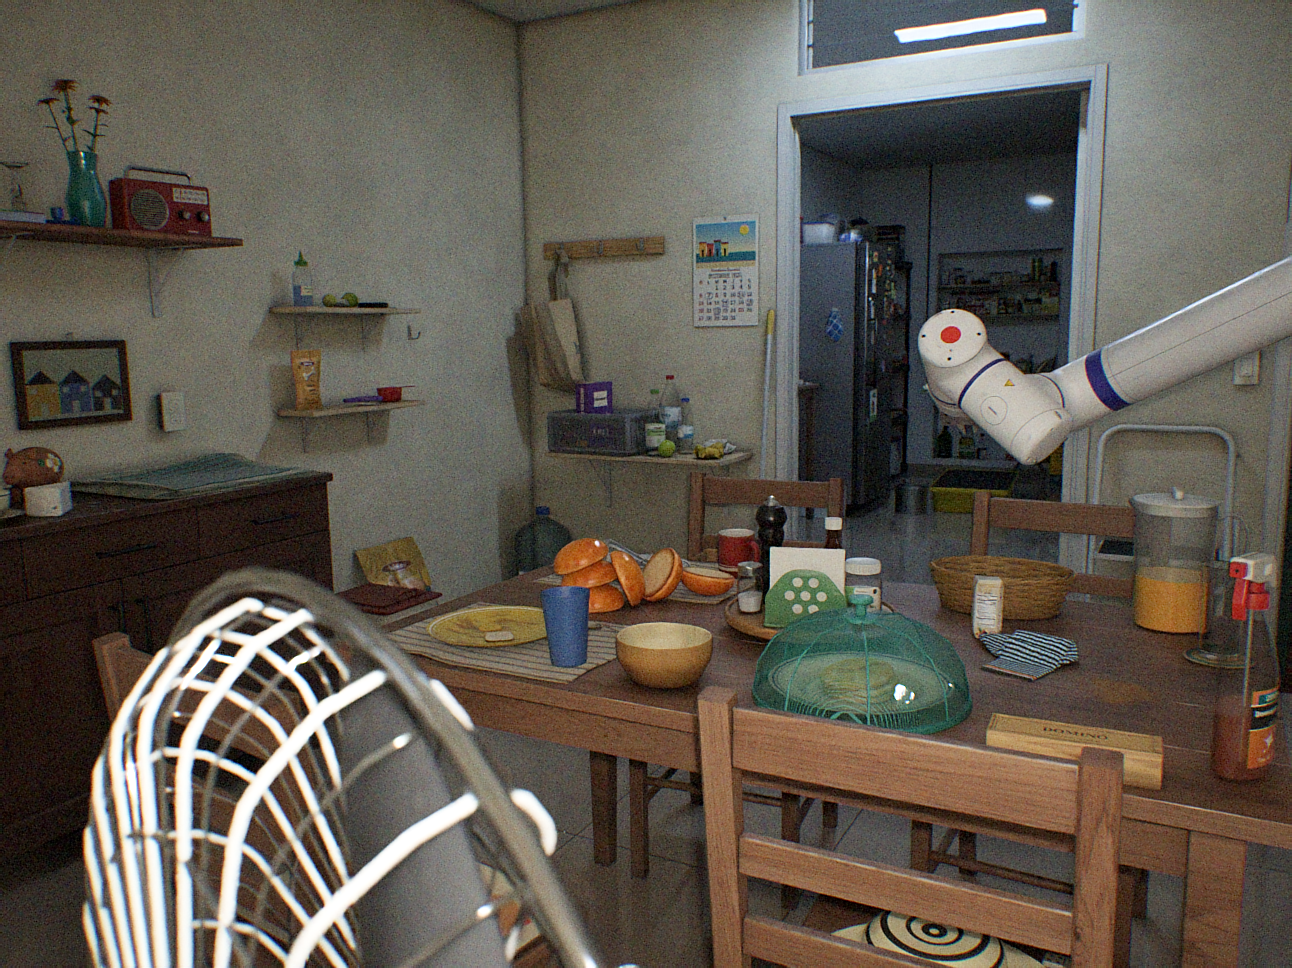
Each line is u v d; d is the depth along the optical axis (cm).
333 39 358.4
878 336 690.3
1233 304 139.5
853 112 391.0
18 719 232.1
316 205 356.1
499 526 460.2
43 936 221.4
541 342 454.5
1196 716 137.6
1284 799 113.5
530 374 472.9
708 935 218.0
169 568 263.7
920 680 148.0
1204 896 117.0
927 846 201.1
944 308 879.0
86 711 246.3
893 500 754.7
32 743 235.2
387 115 383.6
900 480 850.8
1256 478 339.2
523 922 31.2
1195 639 170.8
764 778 143.6
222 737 114.0
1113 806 87.7
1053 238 827.8
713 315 424.3
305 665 306.4
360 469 382.3
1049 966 132.7
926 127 700.5
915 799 96.9
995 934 96.9
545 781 293.6
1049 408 148.8
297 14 344.0
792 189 405.0
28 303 271.7
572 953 22.1
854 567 174.8
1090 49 345.2
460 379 430.2
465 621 184.1
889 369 717.3
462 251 426.3
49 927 224.7
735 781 107.0
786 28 393.6
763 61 399.8
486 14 430.8
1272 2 319.4
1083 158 363.3
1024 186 832.9
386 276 388.2
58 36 274.4
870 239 840.0
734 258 416.4
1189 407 345.8
